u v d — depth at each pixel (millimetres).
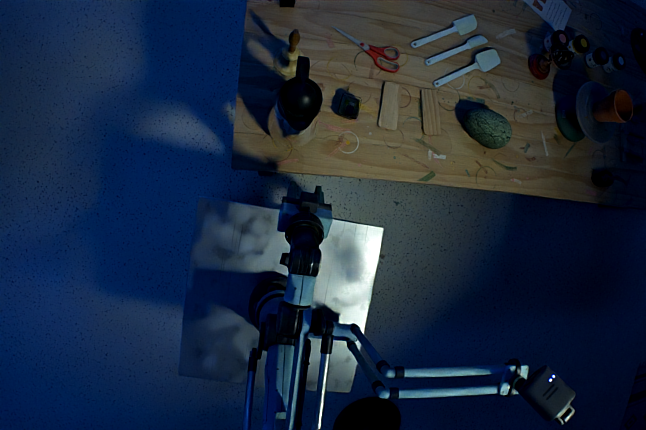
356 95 848
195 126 1490
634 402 2240
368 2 834
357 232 895
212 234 829
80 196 1413
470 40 882
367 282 910
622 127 1019
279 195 1583
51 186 1381
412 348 1767
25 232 1369
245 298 855
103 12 1357
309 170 841
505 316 1866
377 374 1742
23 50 1293
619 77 1019
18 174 1342
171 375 1549
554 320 1949
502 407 1929
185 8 1431
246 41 788
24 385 1403
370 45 833
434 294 1765
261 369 876
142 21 1399
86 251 1436
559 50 817
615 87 1017
